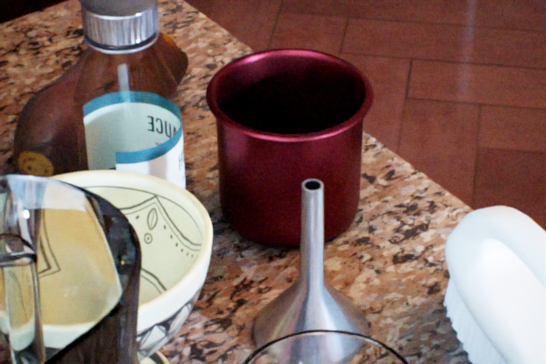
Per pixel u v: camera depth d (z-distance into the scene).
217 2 2.862
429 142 2.500
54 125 0.855
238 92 0.868
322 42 2.748
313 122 0.892
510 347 0.732
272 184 0.826
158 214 0.757
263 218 0.841
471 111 2.572
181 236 0.747
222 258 0.848
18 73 0.999
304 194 0.743
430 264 0.844
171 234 0.753
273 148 0.811
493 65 2.686
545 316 0.747
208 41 1.030
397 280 0.833
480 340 0.771
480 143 2.498
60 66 1.006
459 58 2.704
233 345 0.792
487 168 2.443
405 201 0.889
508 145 2.493
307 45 2.740
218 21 2.807
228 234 0.865
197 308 0.815
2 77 0.996
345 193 0.845
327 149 0.817
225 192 0.854
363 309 0.814
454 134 2.518
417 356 0.785
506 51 2.722
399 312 0.812
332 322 0.777
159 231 0.758
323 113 0.885
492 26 2.791
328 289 0.780
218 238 0.862
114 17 0.759
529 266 0.721
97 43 0.775
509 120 2.550
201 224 0.726
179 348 0.791
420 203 0.888
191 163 0.919
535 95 2.610
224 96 0.857
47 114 0.860
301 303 0.776
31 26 1.047
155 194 0.755
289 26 2.792
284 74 0.876
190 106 0.968
